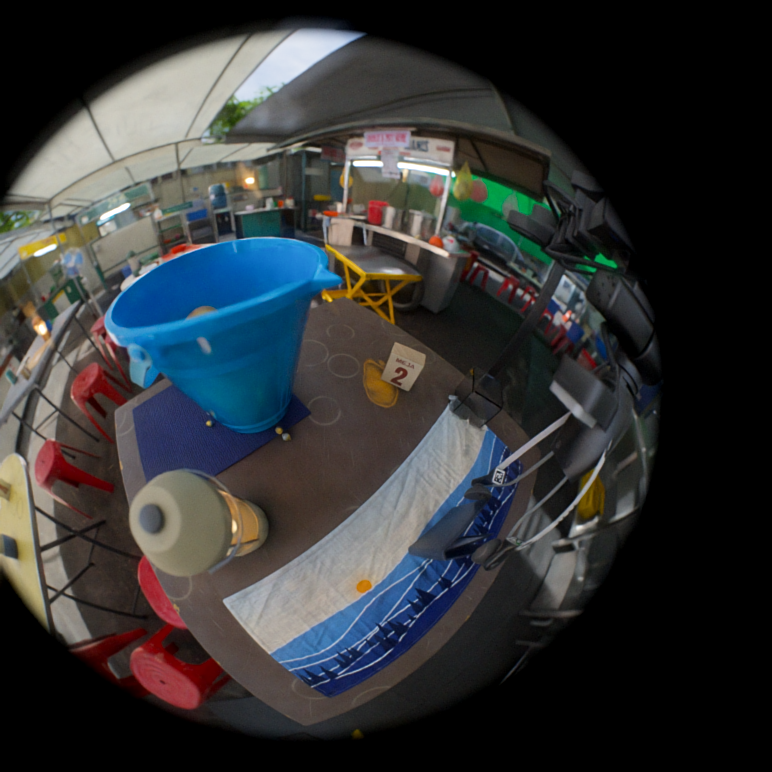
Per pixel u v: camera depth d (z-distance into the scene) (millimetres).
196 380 163
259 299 115
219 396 193
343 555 212
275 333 157
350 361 435
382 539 223
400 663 82
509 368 1487
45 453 462
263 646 119
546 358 1672
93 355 1612
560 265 191
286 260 244
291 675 83
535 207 157
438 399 372
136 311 179
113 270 2005
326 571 198
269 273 271
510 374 1433
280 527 239
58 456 503
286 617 154
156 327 102
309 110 1016
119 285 2020
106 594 363
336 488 274
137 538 70
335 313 556
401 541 218
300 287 129
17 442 724
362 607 160
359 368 423
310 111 1044
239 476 283
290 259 238
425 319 1902
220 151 2337
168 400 364
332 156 1501
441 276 1627
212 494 112
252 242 244
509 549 89
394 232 1443
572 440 73
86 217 1438
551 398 1228
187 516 87
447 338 1713
